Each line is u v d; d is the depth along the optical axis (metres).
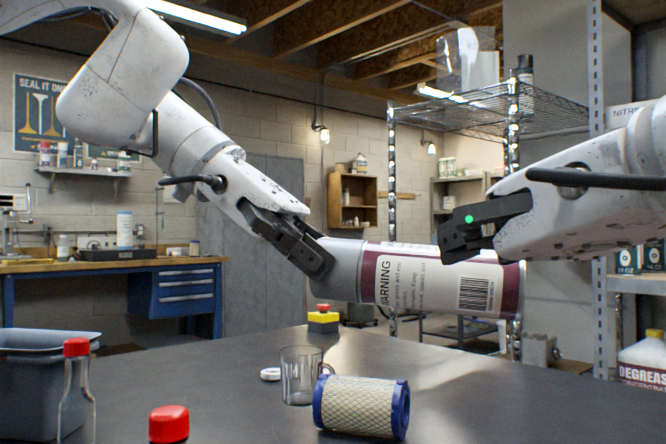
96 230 4.105
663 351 1.398
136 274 4.027
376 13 4.233
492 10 4.796
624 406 0.864
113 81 0.475
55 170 3.746
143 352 1.277
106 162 4.186
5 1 0.475
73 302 3.996
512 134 1.294
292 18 5.102
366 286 0.491
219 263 4.161
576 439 0.730
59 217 3.941
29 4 0.495
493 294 0.461
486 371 1.084
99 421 0.812
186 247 4.443
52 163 3.920
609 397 0.911
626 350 1.464
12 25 0.512
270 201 0.497
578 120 1.915
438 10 4.516
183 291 3.954
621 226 0.268
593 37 1.478
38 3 0.500
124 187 4.279
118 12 0.482
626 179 0.229
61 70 3.972
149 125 0.539
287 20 5.164
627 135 0.259
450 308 0.480
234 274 4.425
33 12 0.511
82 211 4.055
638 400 0.894
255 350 1.290
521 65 1.792
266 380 1.027
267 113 5.279
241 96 5.076
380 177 6.428
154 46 0.479
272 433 0.759
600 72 1.463
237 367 1.130
